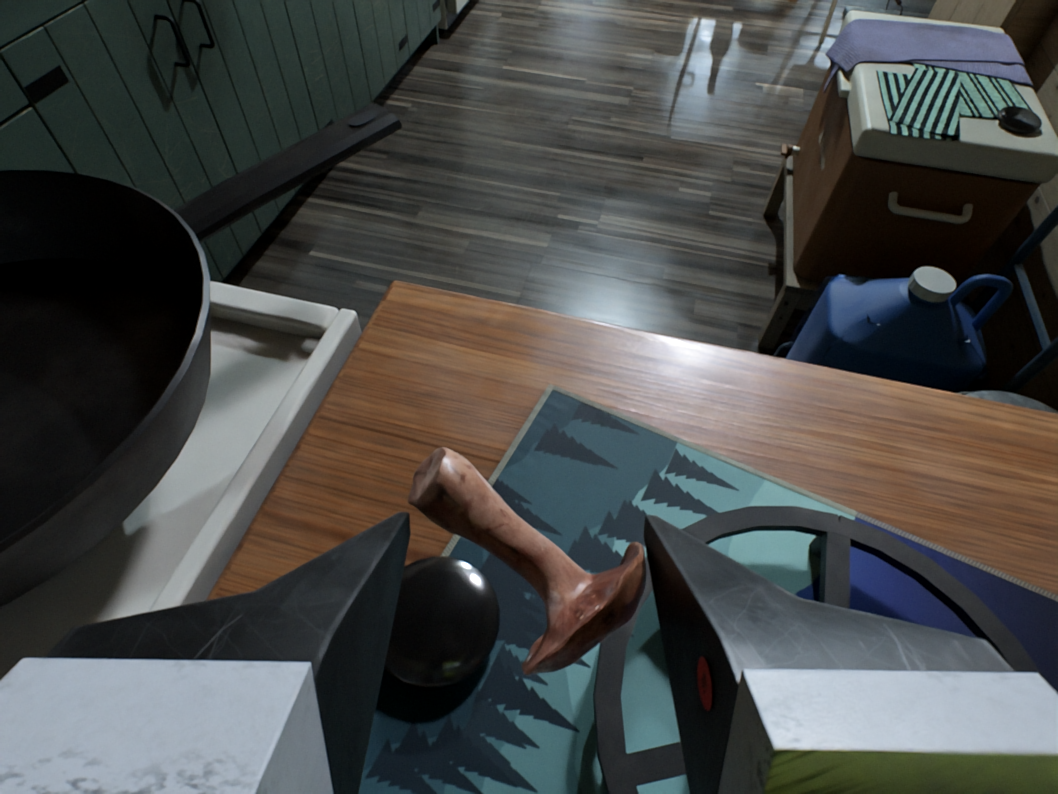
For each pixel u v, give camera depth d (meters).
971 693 0.073
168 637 0.084
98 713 0.070
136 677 0.074
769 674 0.075
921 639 0.084
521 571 0.132
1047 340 0.989
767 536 0.293
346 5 1.833
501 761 0.234
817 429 0.337
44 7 0.986
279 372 0.364
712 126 2.245
